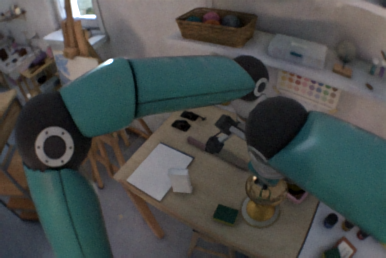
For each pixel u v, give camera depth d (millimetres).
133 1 1193
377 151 129
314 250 682
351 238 677
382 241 112
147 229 1579
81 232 236
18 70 2208
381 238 112
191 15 969
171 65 268
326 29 762
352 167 137
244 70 325
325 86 923
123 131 2026
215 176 954
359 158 135
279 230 761
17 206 1453
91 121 219
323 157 158
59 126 199
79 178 228
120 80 231
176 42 935
